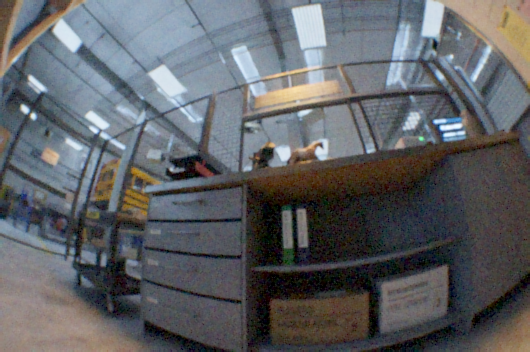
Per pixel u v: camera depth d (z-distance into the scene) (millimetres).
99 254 1155
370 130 1347
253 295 736
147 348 520
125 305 1005
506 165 414
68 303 568
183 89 5074
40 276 639
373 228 1054
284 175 822
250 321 647
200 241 832
